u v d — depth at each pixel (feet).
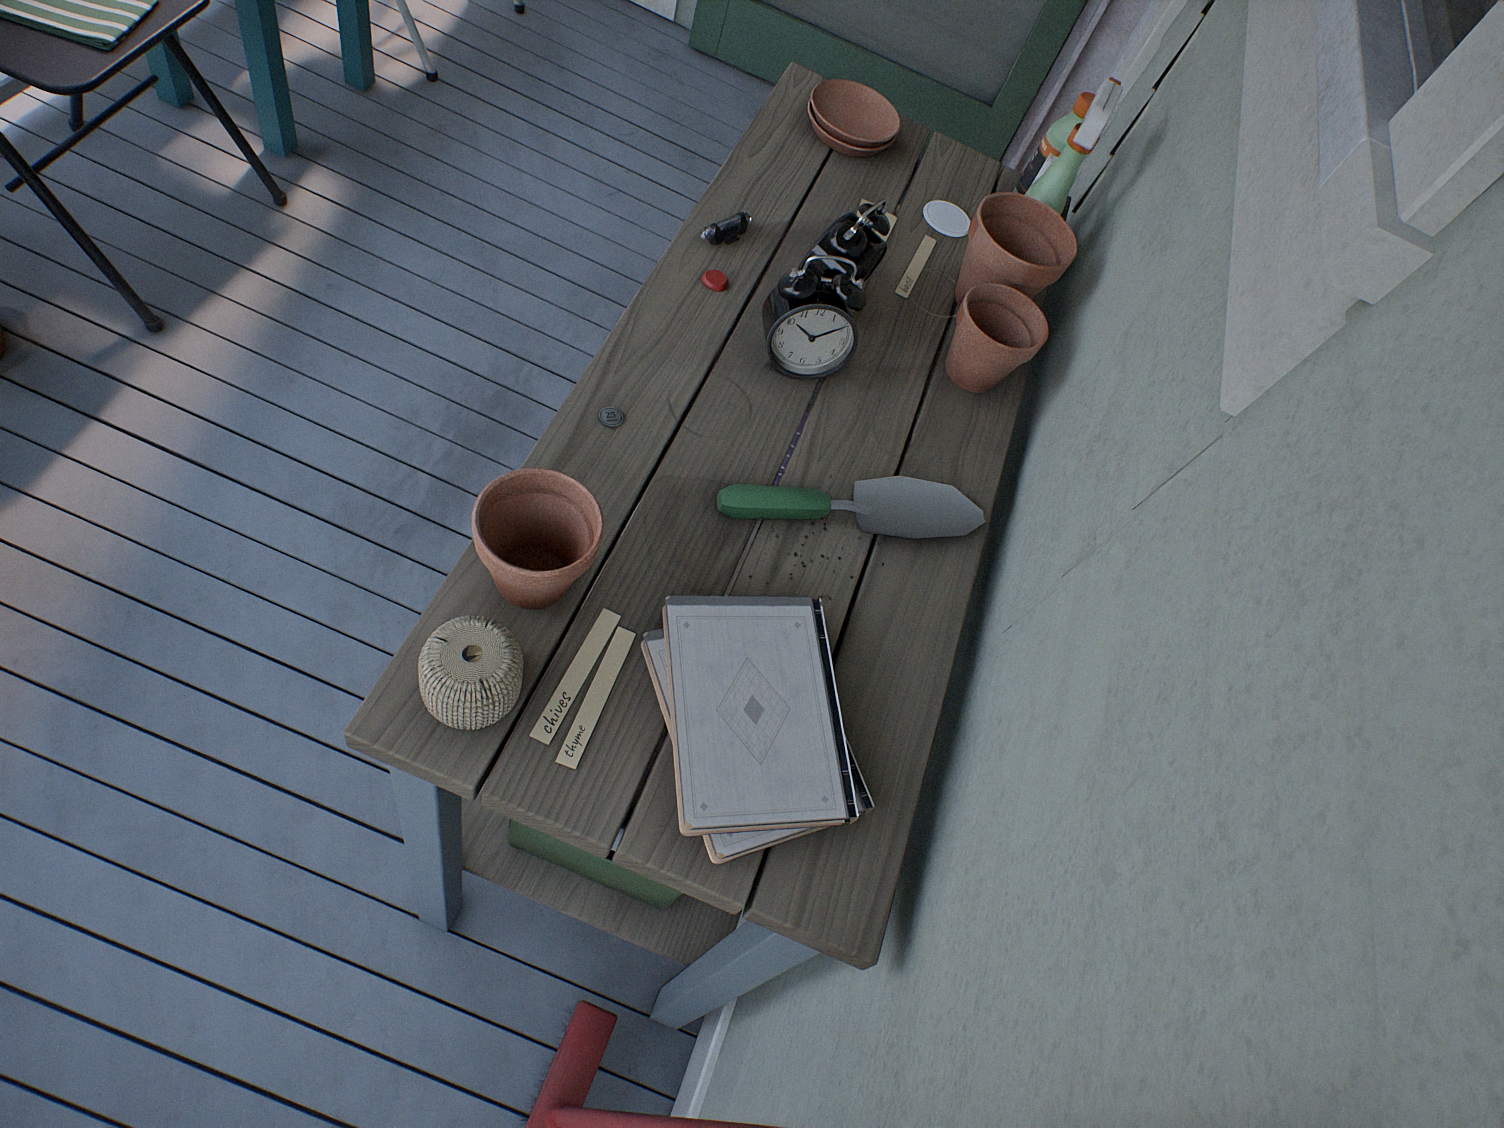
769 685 2.577
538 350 6.487
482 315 6.507
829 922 2.429
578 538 2.616
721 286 3.487
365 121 7.148
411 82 7.513
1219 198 2.757
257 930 4.316
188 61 5.769
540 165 7.436
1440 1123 0.920
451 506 5.693
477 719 2.333
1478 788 1.049
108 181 6.211
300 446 5.618
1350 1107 1.039
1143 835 1.662
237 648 4.927
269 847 4.501
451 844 3.426
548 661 2.622
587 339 6.659
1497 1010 0.919
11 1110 3.776
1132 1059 1.426
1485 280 1.432
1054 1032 1.674
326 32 7.535
